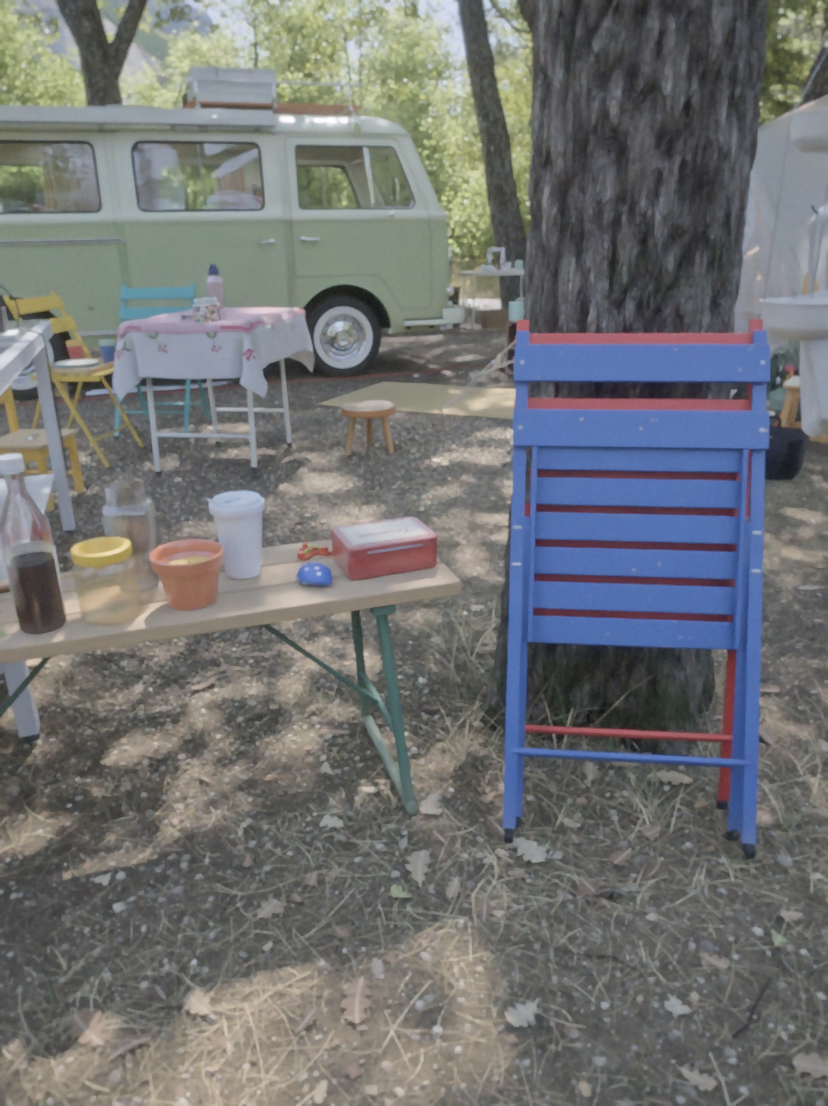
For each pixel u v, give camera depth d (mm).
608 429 1408
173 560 1367
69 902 1337
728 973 1186
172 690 1985
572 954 1224
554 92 1388
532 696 1737
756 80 1410
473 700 1916
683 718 1702
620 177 1379
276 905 1319
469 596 2475
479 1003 1147
